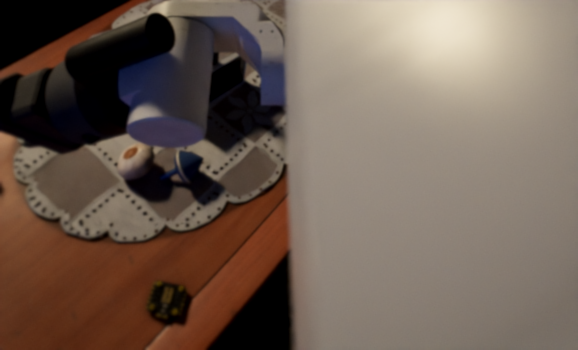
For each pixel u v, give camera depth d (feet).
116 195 2.639
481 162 0.195
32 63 3.210
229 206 2.692
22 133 1.747
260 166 2.881
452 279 0.179
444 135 0.213
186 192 2.711
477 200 0.188
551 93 0.190
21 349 2.093
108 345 2.148
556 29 0.202
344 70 0.281
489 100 0.207
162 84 1.432
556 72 0.193
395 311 0.188
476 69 0.219
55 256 2.388
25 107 1.657
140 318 2.246
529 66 0.202
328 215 0.235
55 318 2.194
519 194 0.178
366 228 0.217
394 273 0.197
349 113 0.260
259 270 2.471
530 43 0.207
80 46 1.491
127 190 2.672
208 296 2.353
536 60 0.201
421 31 0.254
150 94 1.421
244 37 1.599
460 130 0.209
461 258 0.181
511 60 0.209
